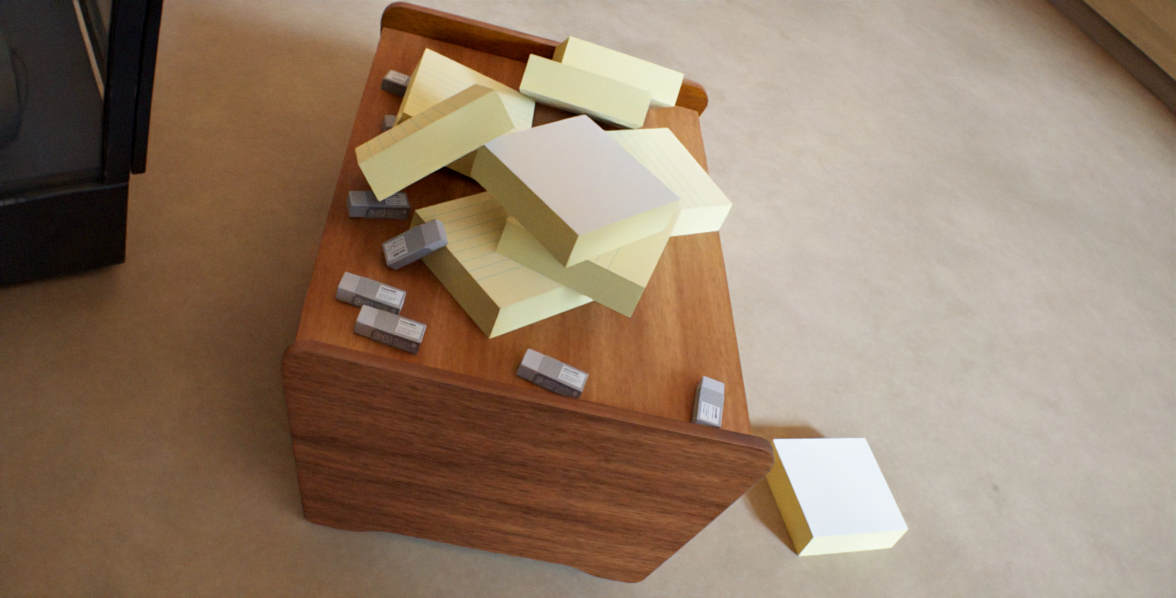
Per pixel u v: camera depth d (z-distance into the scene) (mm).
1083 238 1477
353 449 673
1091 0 2262
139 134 743
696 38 1484
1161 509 1071
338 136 1056
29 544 633
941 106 1623
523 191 696
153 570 658
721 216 869
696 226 862
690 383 738
